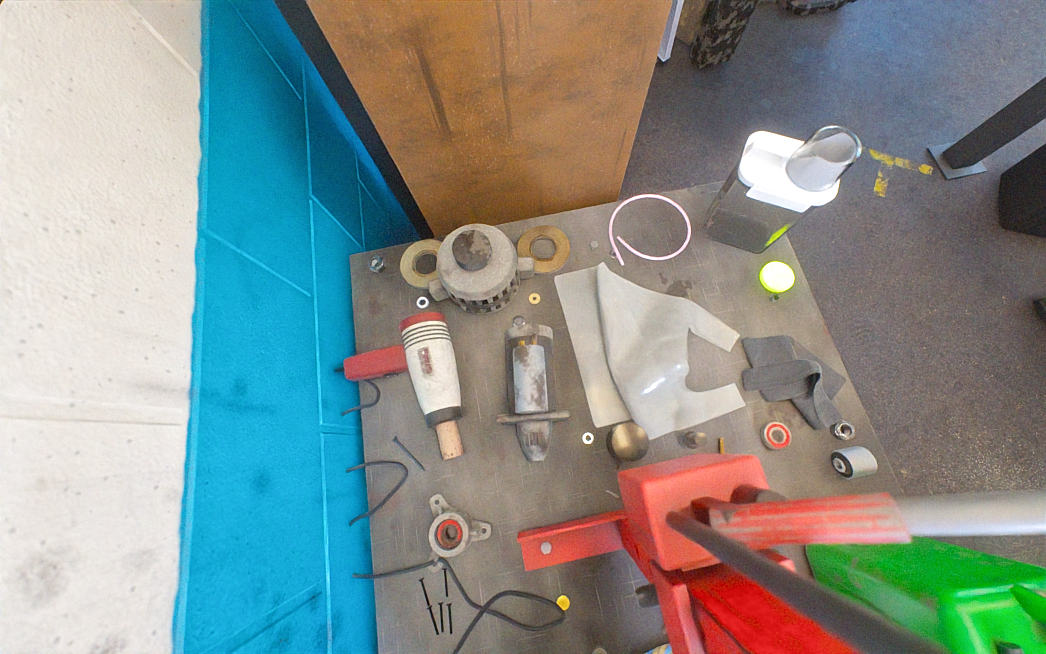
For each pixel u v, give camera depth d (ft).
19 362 0.906
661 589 1.083
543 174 2.396
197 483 1.258
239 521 1.388
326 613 1.772
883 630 0.383
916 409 4.809
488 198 2.506
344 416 2.266
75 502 0.952
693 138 6.016
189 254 1.413
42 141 1.045
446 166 2.160
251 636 1.365
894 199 5.632
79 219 1.089
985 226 5.476
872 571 1.589
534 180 2.432
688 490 1.062
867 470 1.994
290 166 2.239
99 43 1.265
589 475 2.145
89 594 0.945
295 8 2.167
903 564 1.560
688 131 6.055
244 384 1.540
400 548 2.064
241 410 1.497
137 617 1.032
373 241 3.372
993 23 6.483
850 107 6.104
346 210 2.913
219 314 1.487
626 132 2.200
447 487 2.144
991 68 6.230
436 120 1.861
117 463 1.052
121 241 1.186
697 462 1.198
